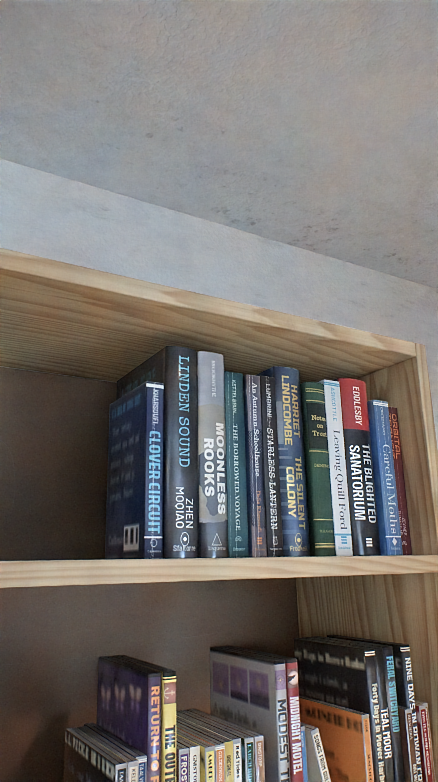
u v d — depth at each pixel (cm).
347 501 70.9
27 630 73.3
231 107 79.4
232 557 62.0
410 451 77.9
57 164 89.9
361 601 82.1
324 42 69.8
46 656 73.7
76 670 75.0
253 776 56.6
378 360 80.3
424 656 72.2
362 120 82.2
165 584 83.7
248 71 73.6
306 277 114.1
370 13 66.2
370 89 76.8
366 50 71.0
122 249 95.0
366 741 64.5
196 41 69.3
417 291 130.0
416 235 111.6
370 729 65.2
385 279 125.6
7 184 87.9
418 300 129.4
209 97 77.6
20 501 76.7
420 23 67.5
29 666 72.5
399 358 79.6
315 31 68.3
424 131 84.6
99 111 79.6
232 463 64.8
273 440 68.0
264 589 91.4
